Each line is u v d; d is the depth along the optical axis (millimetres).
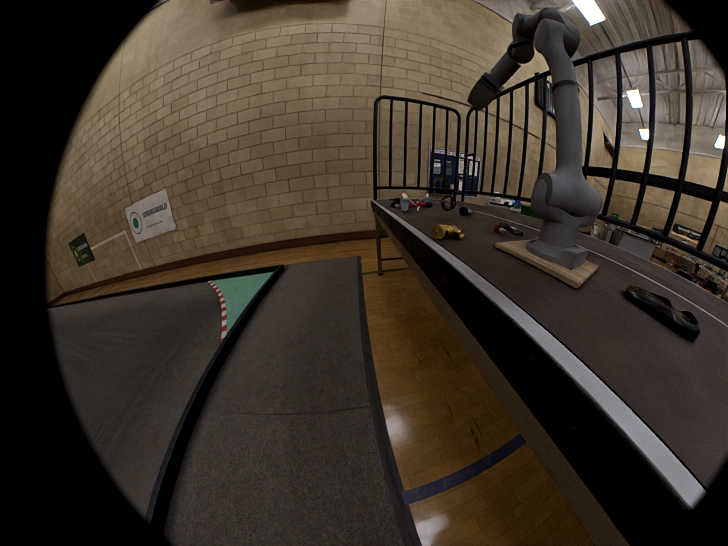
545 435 95
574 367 72
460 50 1683
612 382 54
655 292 136
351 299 1385
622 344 76
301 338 948
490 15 1200
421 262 324
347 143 2172
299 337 952
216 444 251
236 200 1879
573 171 166
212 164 1425
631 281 175
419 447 474
